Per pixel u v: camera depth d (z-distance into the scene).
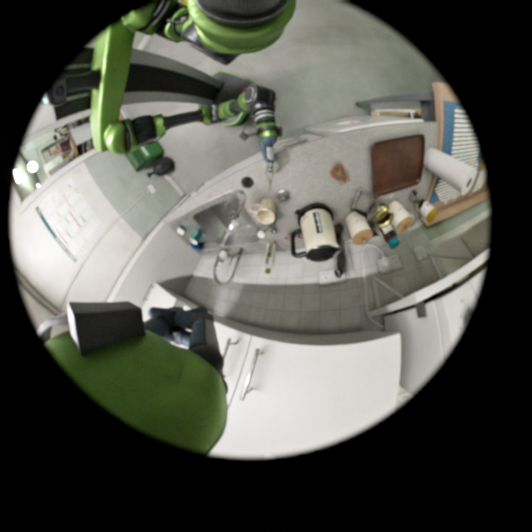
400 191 0.268
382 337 0.073
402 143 0.150
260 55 0.399
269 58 0.415
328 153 0.325
